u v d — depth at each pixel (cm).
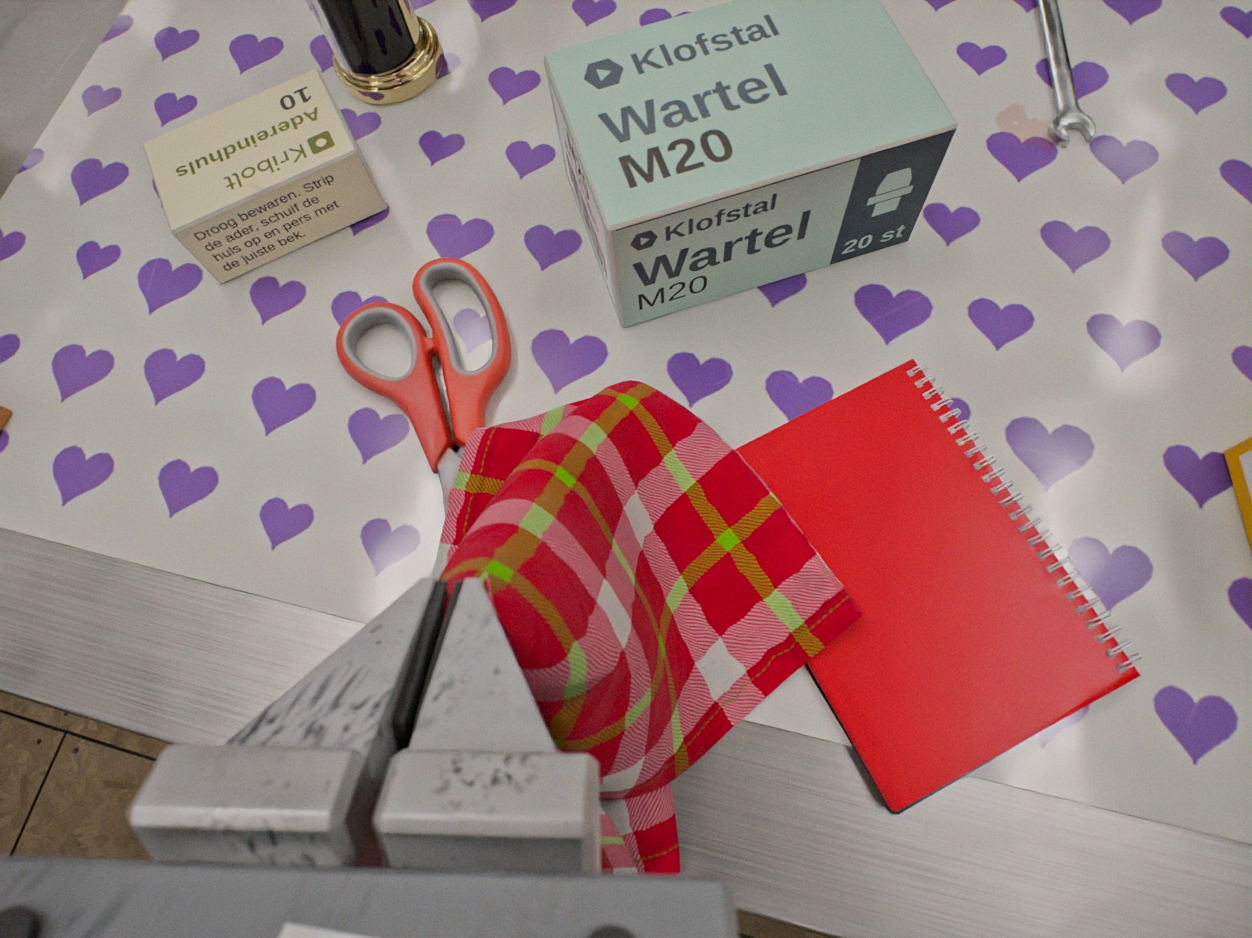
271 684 30.3
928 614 28.5
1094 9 39.3
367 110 40.4
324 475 33.1
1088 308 33.3
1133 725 27.4
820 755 27.9
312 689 11.5
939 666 27.9
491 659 12.1
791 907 26.3
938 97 29.1
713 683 28.4
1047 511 30.3
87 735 114.8
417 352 33.6
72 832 110.0
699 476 29.7
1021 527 29.2
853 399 31.6
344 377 34.7
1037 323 33.2
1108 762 27.0
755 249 32.0
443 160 38.8
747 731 28.4
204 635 31.2
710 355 33.8
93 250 38.4
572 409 32.6
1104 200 35.2
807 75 29.9
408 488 32.6
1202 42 38.1
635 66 30.7
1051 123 36.4
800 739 28.2
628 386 29.7
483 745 10.5
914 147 28.9
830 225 32.0
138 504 33.3
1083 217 34.9
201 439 34.2
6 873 8.4
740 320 34.3
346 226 37.5
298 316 36.1
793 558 29.1
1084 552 29.6
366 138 39.7
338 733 10.7
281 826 9.2
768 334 34.0
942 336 33.3
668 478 29.1
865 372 33.0
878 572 29.2
